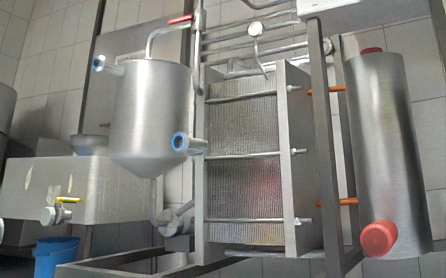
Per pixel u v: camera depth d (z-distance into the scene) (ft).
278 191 4.020
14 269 6.084
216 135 4.625
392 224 3.478
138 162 4.382
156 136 4.501
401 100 4.497
